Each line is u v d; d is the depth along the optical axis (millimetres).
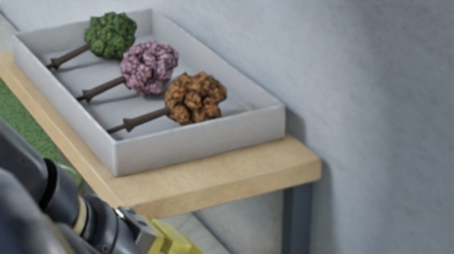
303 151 809
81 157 822
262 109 812
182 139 795
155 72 882
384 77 716
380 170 743
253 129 815
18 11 1513
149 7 1067
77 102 839
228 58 927
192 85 822
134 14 1010
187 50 959
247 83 863
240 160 802
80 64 969
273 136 825
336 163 796
